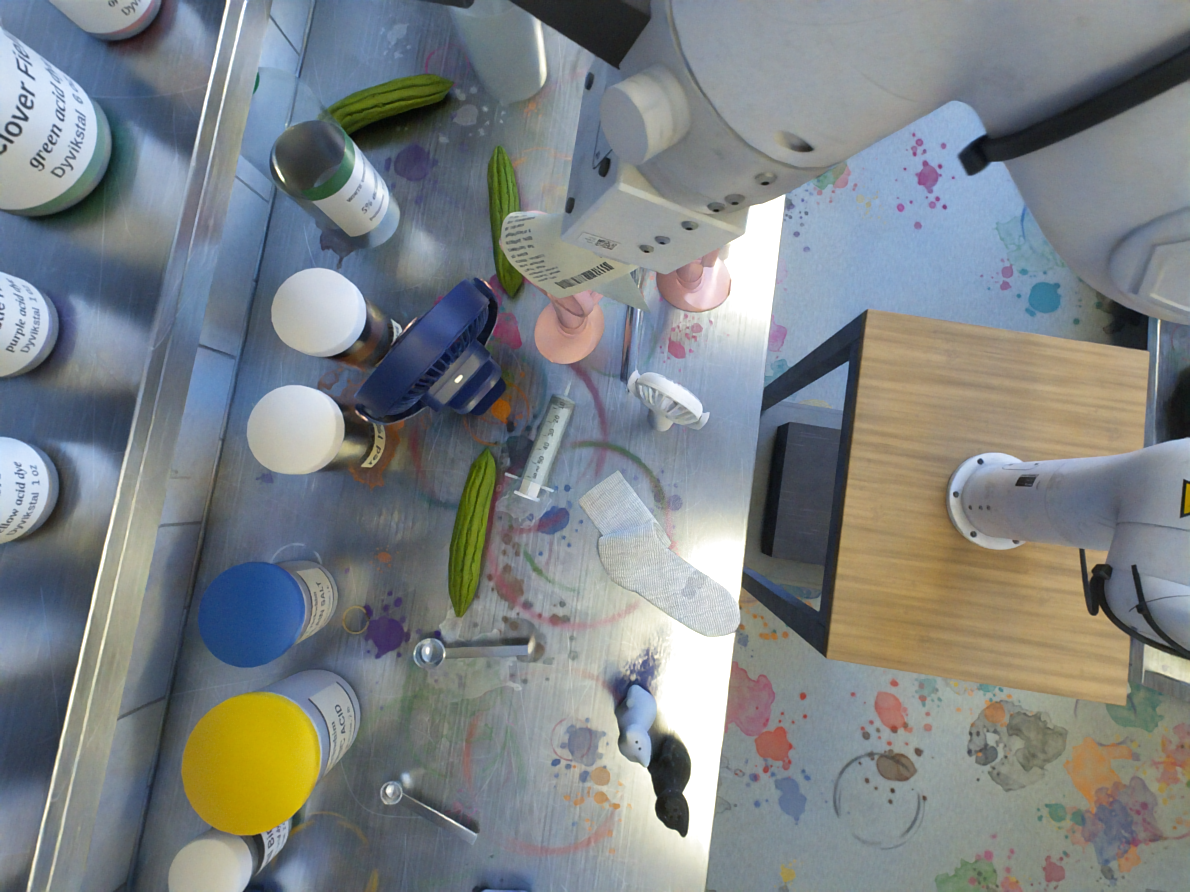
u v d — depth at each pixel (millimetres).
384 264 687
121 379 328
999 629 713
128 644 342
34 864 302
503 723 635
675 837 624
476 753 632
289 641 554
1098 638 713
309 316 546
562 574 651
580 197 207
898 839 1472
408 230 691
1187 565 424
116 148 341
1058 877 1465
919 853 1469
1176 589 420
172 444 354
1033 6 87
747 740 1494
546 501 660
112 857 590
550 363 676
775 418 1428
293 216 692
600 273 325
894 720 1501
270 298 682
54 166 311
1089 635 713
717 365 676
